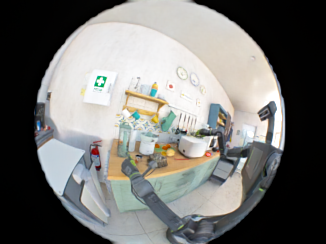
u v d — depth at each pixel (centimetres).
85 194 13.5
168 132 118.8
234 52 49.6
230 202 48.2
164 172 49.4
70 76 37.0
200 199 82.9
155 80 94.8
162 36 78.5
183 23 42.0
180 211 61.9
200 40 70.1
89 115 65.8
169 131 119.3
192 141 78.0
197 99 137.1
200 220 26.6
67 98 43.5
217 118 145.1
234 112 327.8
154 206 14.6
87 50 36.4
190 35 66.6
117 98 78.7
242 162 222.7
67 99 43.8
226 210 34.3
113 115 80.4
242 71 77.8
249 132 348.4
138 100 89.8
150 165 26.0
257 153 14.1
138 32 60.2
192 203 76.3
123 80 76.9
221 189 96.6
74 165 20.2
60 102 36.7
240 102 214.3
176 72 106.3
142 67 82.8
